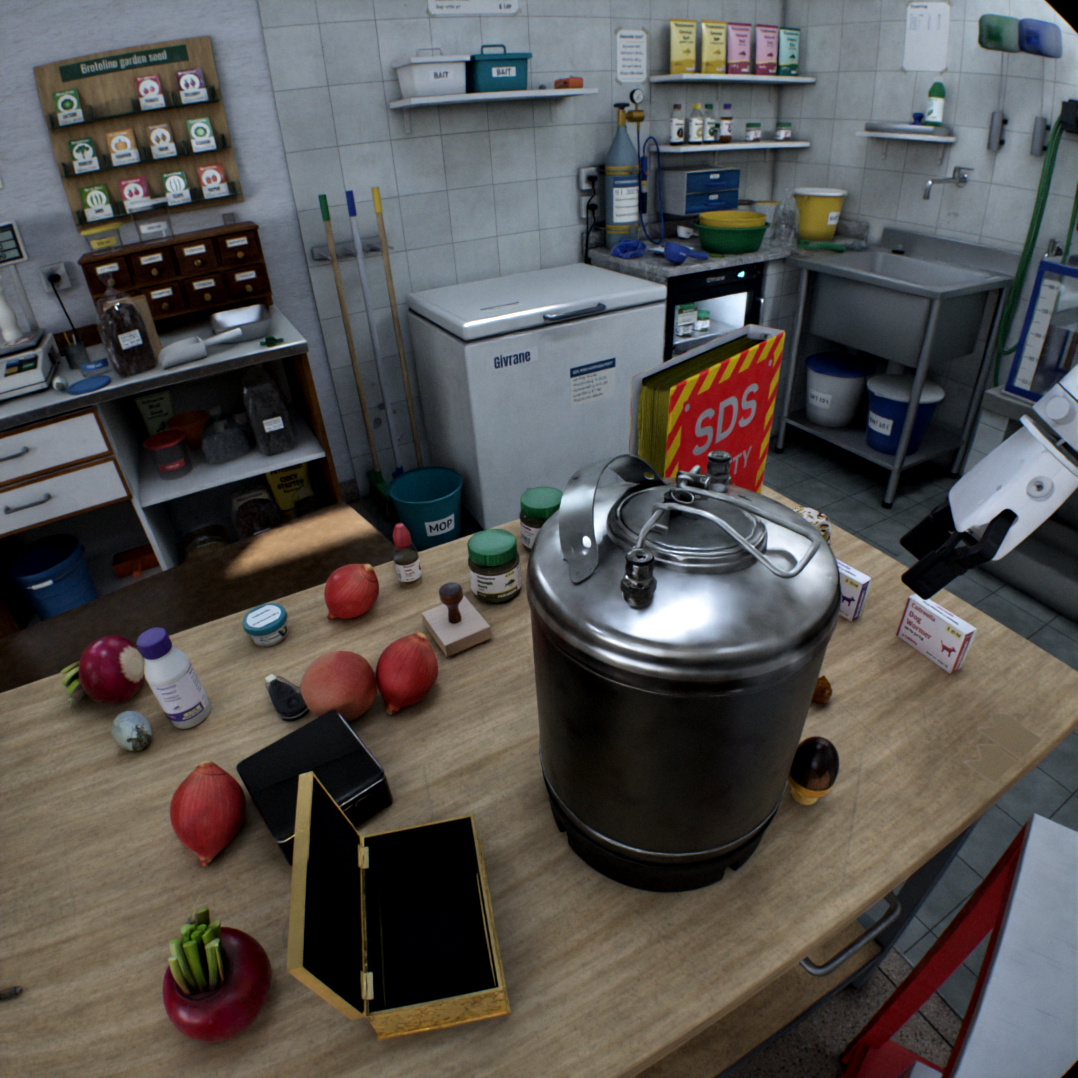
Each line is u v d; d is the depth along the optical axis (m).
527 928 0.530
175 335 2.111
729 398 0.776
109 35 1.726
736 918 0.522
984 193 2.252
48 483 1.754
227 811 0.580
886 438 2.525
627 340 2.403
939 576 0.548
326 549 1.789
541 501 0.946
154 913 0.549
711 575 0.414
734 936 0.510
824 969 0.561
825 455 2.976
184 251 1.961
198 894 0.565
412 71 2.024
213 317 2.069
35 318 1.924
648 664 0.390
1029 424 0.495
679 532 0.435
